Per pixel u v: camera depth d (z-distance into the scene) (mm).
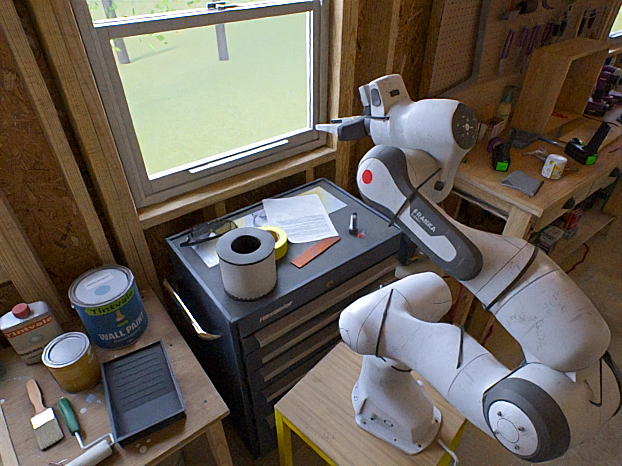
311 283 1216
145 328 1272
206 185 1481
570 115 2341
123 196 1234
